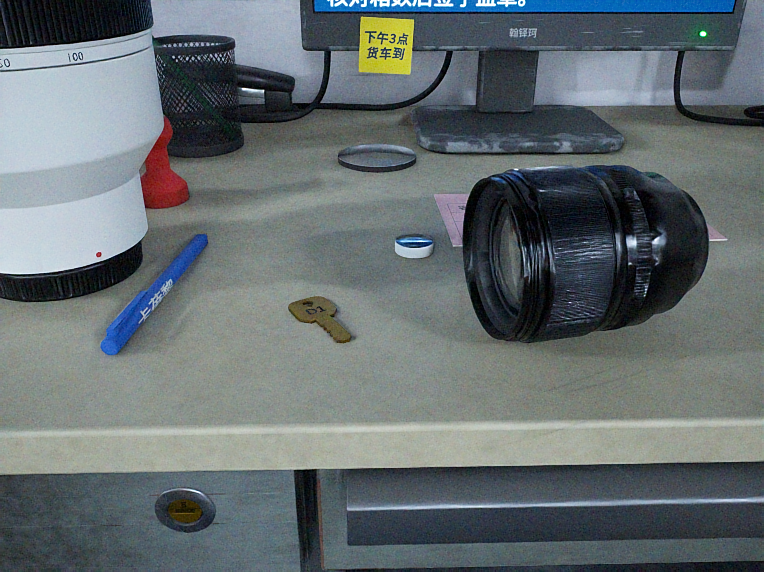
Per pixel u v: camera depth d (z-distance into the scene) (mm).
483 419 300
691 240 324
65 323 370
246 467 303
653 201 320
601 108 819
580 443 303
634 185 325
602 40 657
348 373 330
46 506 326
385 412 304
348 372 331
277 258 444
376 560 350
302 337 359
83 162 347
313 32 646
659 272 318
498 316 358
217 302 392
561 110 750
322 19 641
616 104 848
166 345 351
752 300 397
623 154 653
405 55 657
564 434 300
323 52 809
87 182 362
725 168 616
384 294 401
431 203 534
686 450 306
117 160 364
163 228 488
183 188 529
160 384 321
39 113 326
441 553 349
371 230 486
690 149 668
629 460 308
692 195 553
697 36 658
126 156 368
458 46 656
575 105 847
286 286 410
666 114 794
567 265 304
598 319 324
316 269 430
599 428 299
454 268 432
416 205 530
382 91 832
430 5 637
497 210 361
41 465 299
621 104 848
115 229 393
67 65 328
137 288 407
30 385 320
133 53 360
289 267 433
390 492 302
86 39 326
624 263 312
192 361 339
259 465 303
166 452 298
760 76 837
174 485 323
